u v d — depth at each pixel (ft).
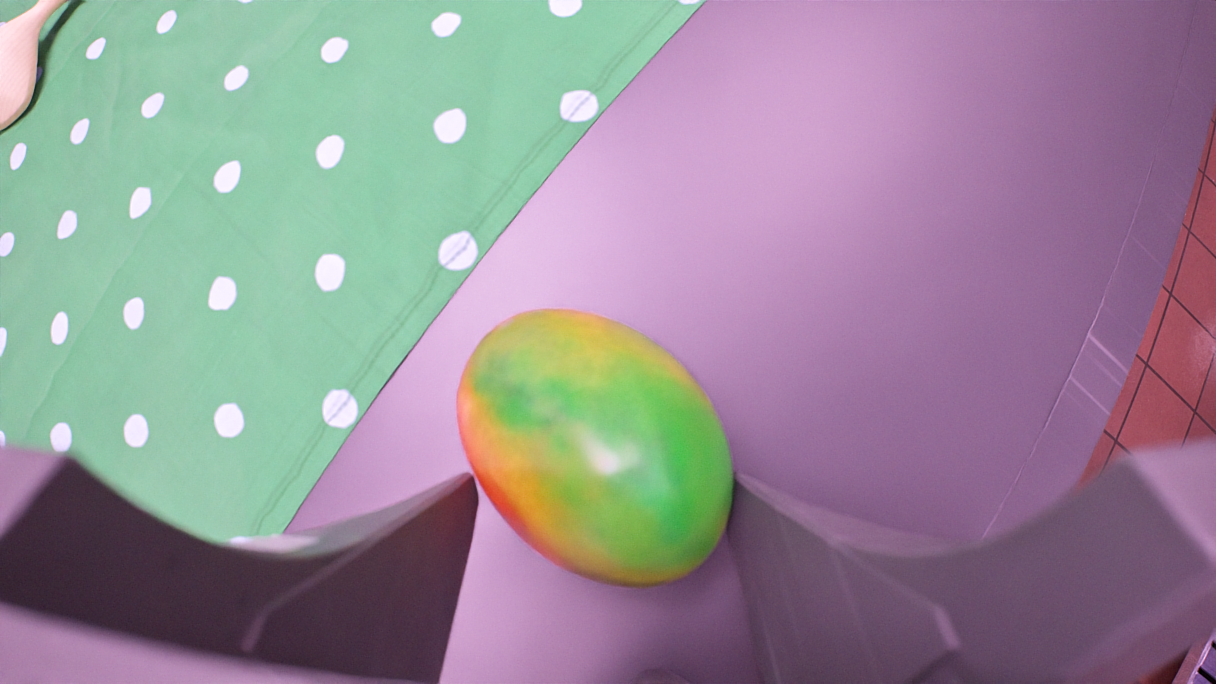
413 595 0.298
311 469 0.607
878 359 0.620
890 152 0.658
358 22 0.696
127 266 0.649
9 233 0.664
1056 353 0.617
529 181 0.654
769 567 0.339
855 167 0.655
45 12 0.679
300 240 0.648
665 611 0.583
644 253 0.642
